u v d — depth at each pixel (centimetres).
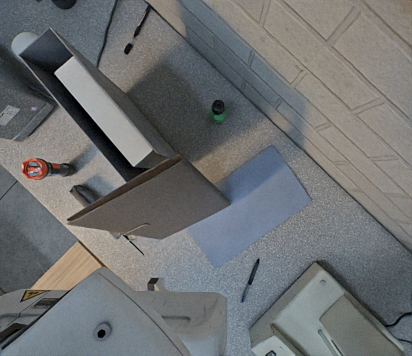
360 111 37.5
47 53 42.0
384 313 69.2
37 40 38.8
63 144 70.8
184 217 60.0
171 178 40.2
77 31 70.5
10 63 68.8
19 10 70.8
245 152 69.7
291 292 66.8
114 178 70.6
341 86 36.2
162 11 67.1
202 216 65.1
